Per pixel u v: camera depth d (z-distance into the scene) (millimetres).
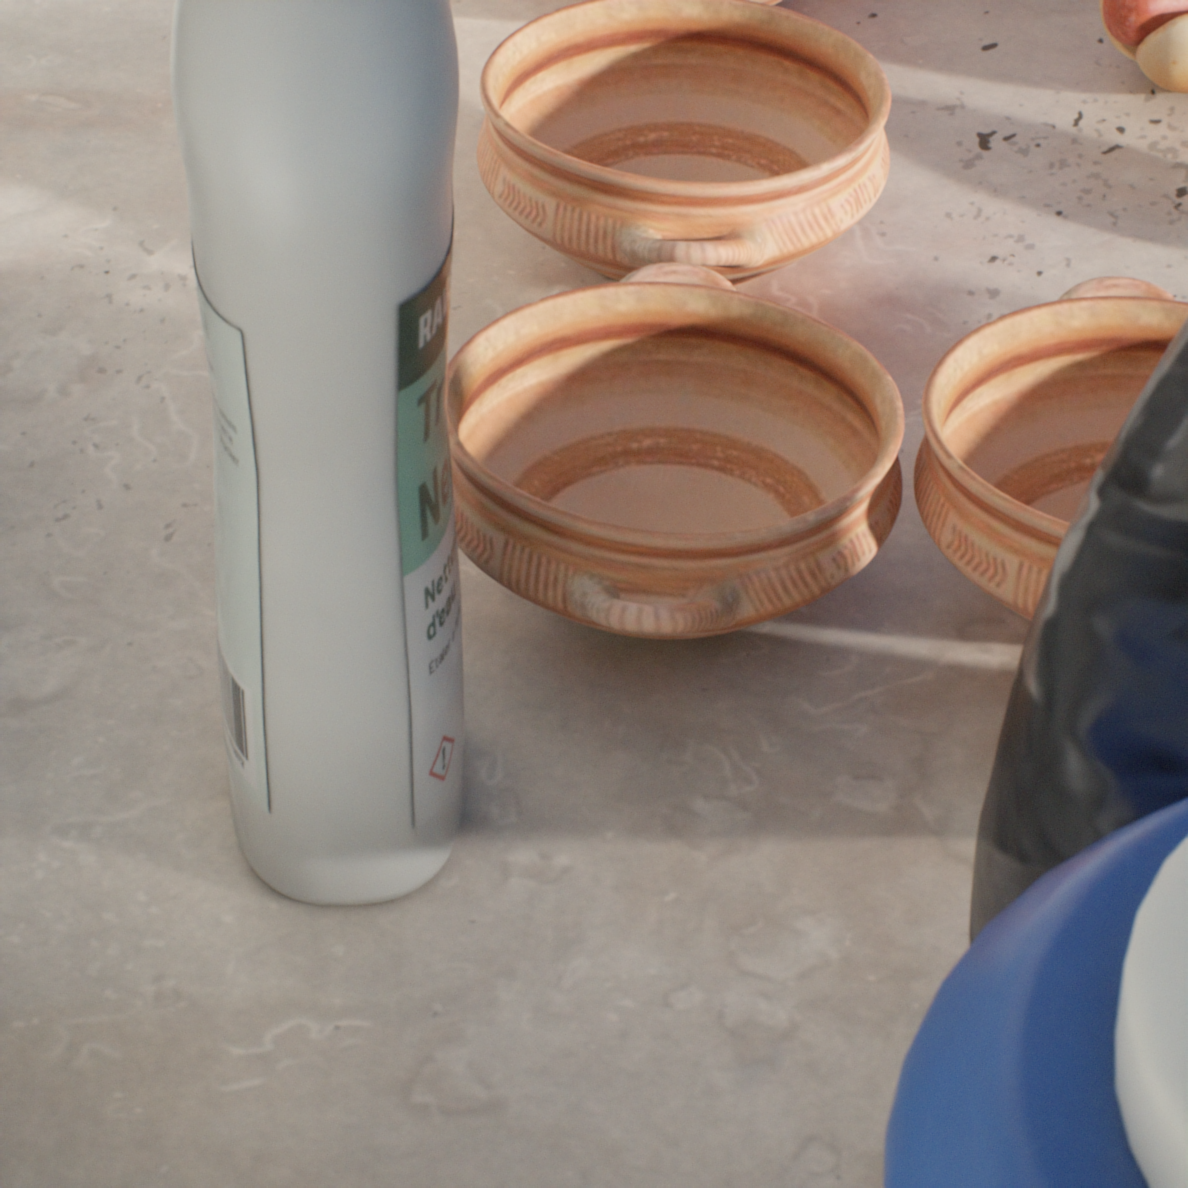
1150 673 563
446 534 690
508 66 908
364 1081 685
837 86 920
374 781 701
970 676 786
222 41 621
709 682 783
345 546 669
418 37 625
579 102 934
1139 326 817
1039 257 924
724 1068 689
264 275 630
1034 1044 462
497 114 878
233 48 620
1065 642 567
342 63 618
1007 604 760
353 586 674
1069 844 563
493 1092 683
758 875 733
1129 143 970
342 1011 700
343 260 627
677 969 711
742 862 736
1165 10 965
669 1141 674
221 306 643
